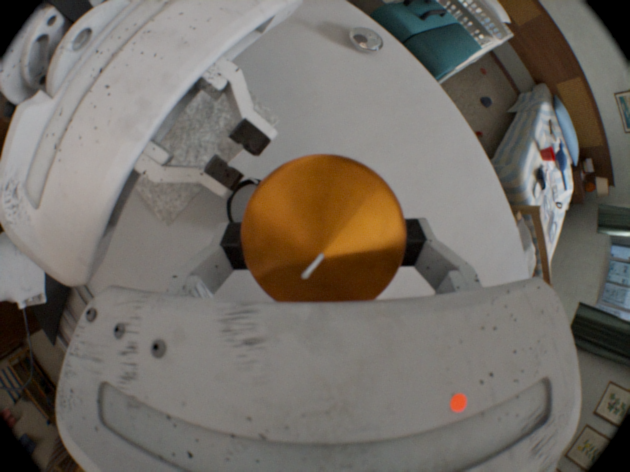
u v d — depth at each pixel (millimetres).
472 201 364
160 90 55
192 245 283
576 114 756
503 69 1274
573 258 1129
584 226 1109
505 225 395
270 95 281
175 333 51
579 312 739
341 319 54
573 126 824
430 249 82
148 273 272
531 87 1119
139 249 266
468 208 363
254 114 85
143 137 60
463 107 1213
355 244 72
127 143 57
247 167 288
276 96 283
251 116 85
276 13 64
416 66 318
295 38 275
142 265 269
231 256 93
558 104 810
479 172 364
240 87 77
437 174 342
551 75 764
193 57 56
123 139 55
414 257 92
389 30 387
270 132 92
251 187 291
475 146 357
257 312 57
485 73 1212
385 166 323
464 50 397
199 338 50
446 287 71
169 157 77
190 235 281
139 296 59
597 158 739
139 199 260
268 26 77
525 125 877
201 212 282
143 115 56
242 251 92
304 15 270
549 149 736
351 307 57
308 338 51
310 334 51
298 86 287
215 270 89
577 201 1140
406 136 325
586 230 1063
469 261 376
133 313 54
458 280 67
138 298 59
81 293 218
